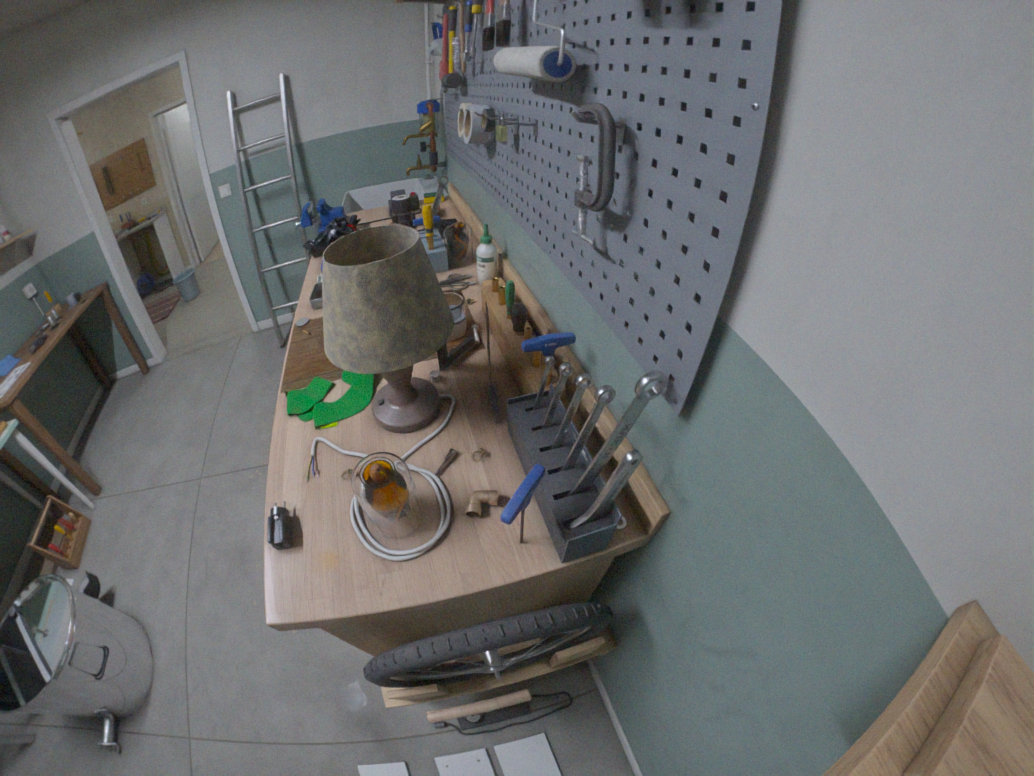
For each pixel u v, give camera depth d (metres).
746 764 0.344
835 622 0.245
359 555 0.564
